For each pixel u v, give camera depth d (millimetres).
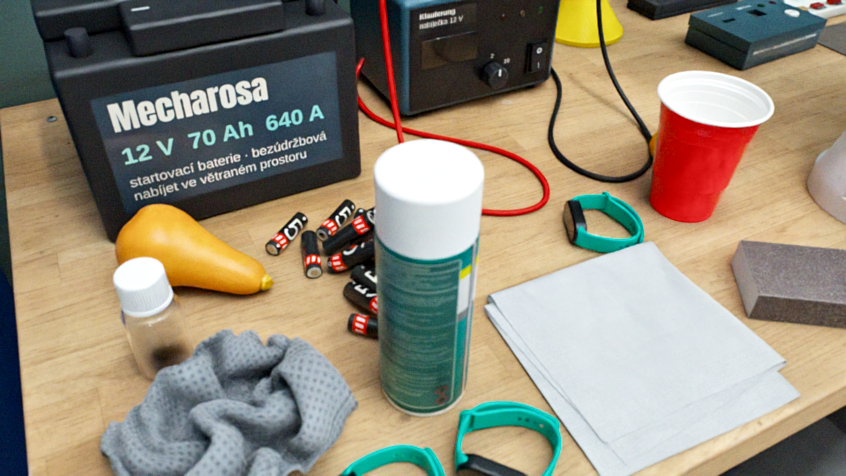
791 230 637
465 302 417
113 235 603
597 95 832
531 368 505
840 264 561
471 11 724
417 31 708
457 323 423
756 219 649
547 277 567
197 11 533
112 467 410
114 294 563
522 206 660
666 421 470
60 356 512
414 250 379
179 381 452
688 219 641
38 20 532
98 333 530
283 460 427
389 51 675
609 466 445
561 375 498
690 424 469
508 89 814
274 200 663
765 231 636
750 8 944
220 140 597
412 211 362
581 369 502
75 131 536
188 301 557
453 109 802
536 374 501
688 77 629
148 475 415
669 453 453
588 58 909
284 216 644
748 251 572
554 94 832
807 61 911
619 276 577
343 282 577
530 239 623
